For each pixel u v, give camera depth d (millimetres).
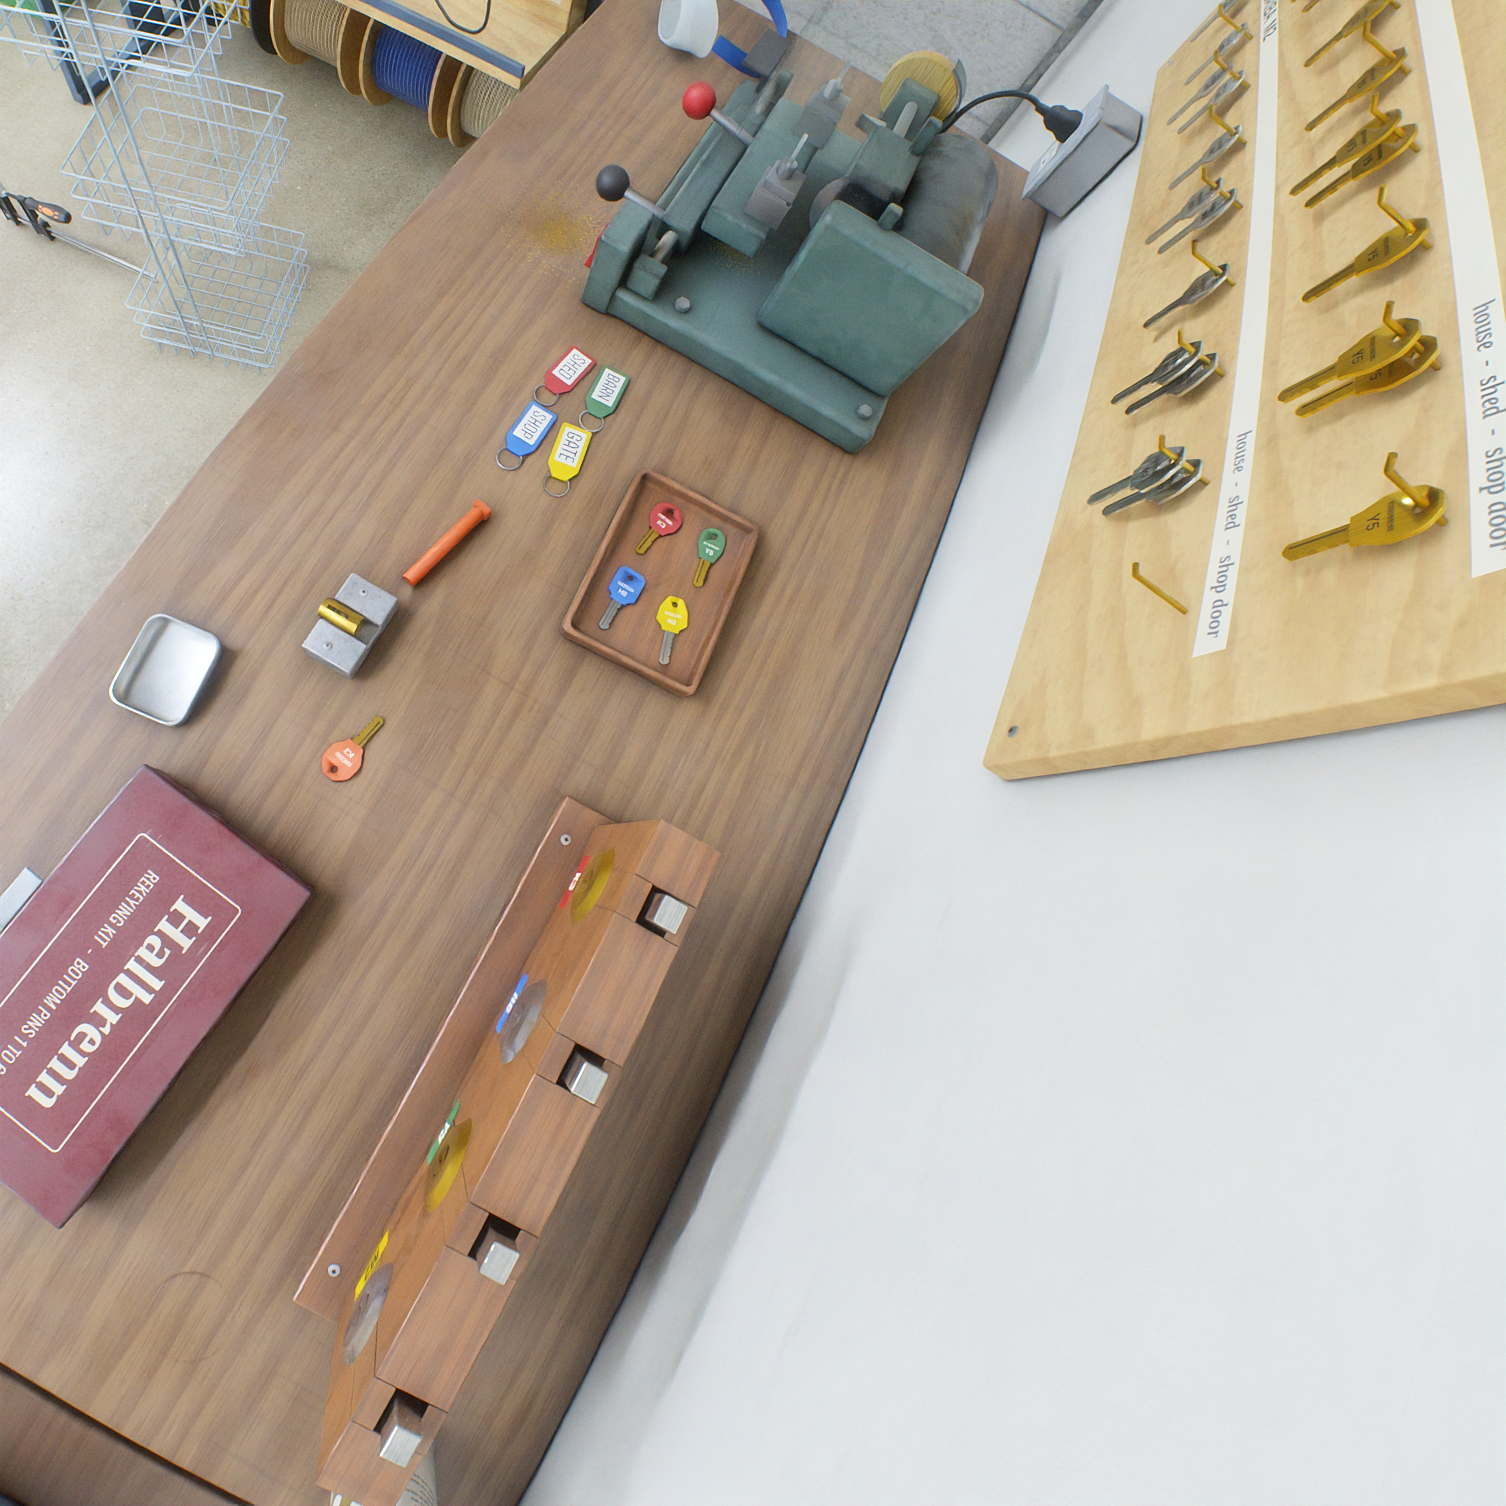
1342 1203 174
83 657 535
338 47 1492
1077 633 393
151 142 1765
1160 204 529
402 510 601
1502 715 196
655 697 590
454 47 1186
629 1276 477
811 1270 348
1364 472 263
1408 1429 136
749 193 620
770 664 611
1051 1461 201
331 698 554
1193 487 359
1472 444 221
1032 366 671
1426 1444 132
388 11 1180
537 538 611
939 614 604
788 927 557
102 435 1544
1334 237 332
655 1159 500
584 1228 482
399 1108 470
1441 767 208
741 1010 535
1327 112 356
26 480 1495
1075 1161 260
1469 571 207
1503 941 170
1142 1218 225
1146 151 595
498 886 535
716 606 611
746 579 629
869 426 649
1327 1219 176
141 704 531
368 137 1859
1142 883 300
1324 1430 148
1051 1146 273
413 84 1528
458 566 595
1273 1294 177
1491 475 211
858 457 680
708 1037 527
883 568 652
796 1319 337
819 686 613
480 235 687
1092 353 574
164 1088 442
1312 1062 203
